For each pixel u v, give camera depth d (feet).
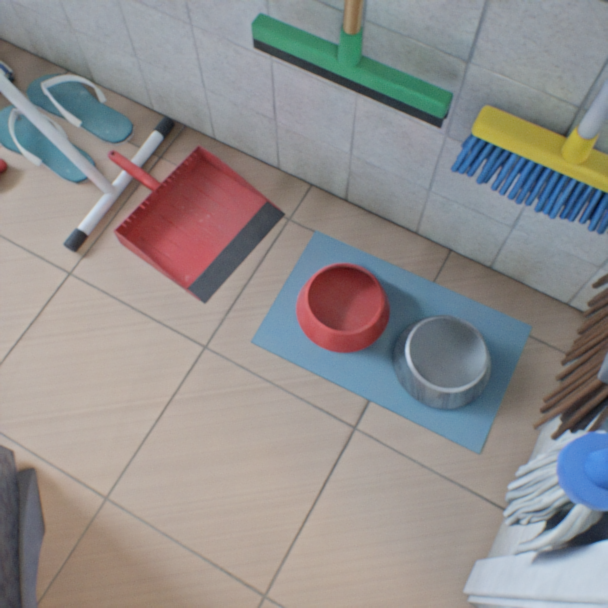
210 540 3.527
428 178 3.683
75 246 4.143
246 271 4.143
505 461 3.676
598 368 2.344
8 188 4.395
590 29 2.432
